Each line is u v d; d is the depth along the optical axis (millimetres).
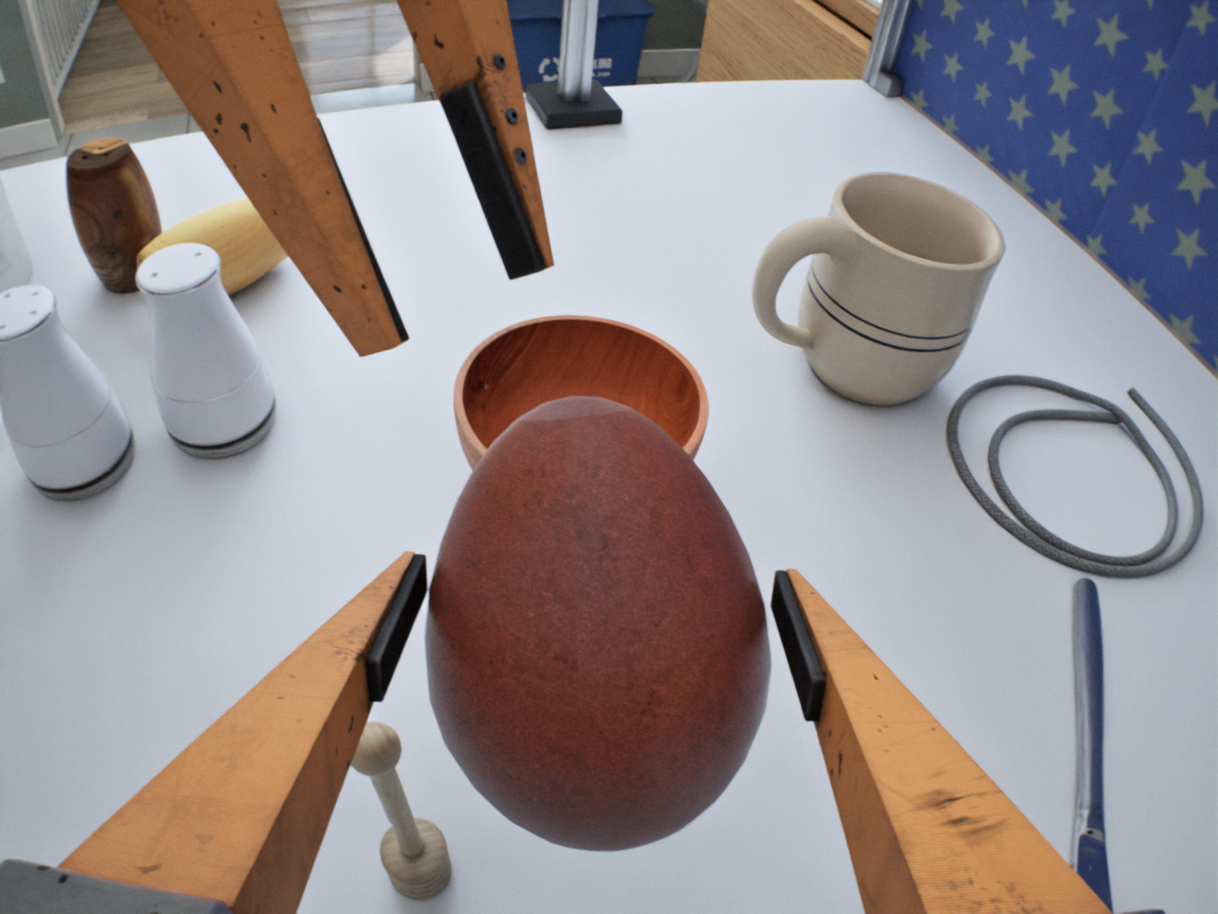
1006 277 528
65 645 295
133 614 308
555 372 374
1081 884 72
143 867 70
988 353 469
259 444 373
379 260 475
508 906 252
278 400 393
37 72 1814
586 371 376
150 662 295
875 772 90
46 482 327
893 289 364
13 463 351
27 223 482
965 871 75
